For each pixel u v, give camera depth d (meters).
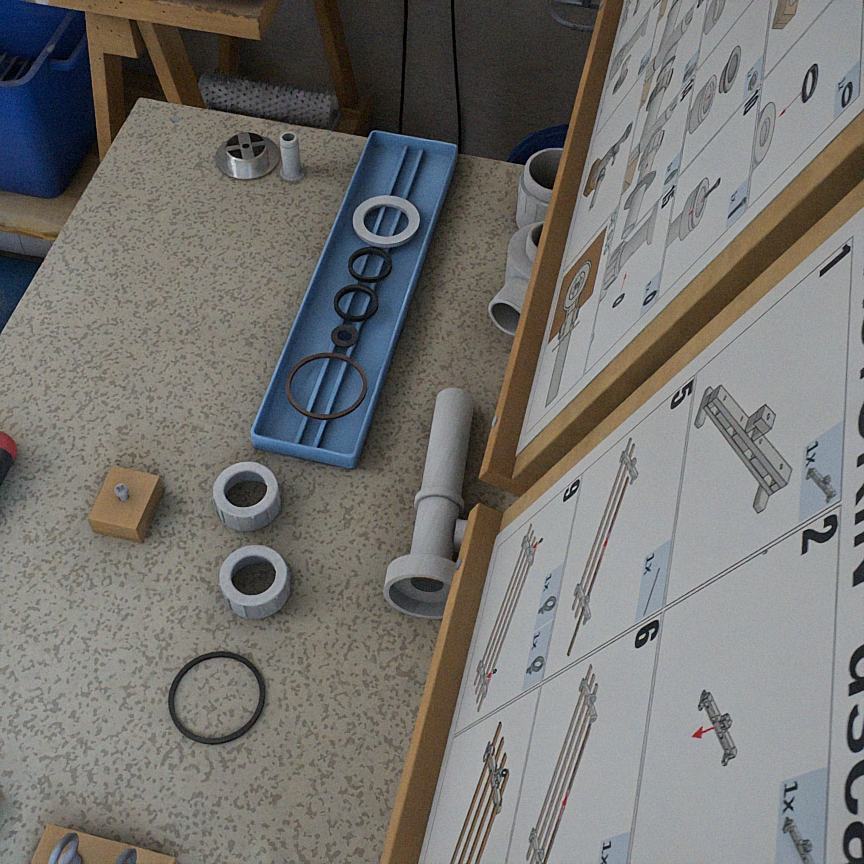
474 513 0.588
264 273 1.058
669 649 0.360
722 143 0.509
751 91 0.502
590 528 0.466
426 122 2.093
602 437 0.499
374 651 0.848
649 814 0.330
